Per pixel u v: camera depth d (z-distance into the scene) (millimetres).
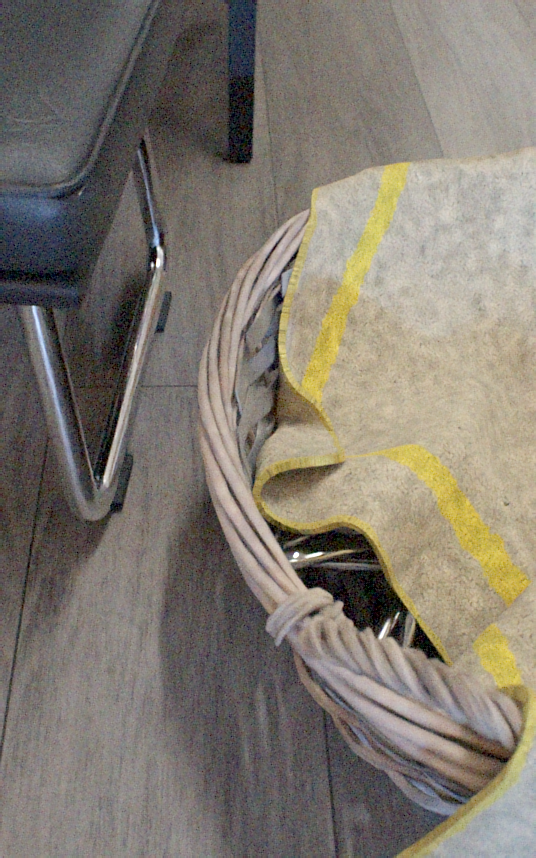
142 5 476
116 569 525
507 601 435
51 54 413
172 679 480
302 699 476
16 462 576
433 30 1053
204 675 483
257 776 447
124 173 407
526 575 434
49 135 372
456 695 268
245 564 359
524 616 408
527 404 516
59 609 506
